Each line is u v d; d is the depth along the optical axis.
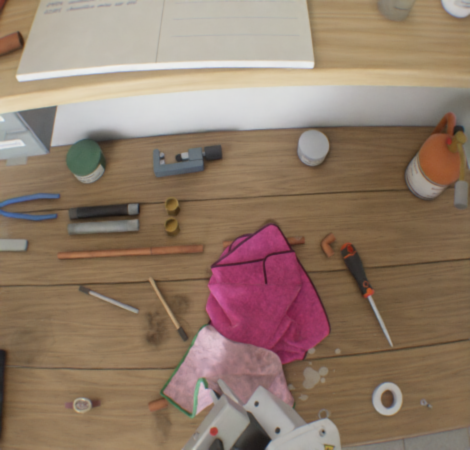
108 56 0.330
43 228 0.756
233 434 0.286
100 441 0.626
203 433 0.285
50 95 0.334
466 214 0.754
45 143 0.601
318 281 0.715
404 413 0.633
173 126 0.797
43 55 0.334
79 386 0.657
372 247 0.734
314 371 0.662
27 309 0.702
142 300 0.708
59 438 0.626
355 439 0.622
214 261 0.730
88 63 0.328
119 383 0.659
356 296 0.704
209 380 0.510
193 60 0.326
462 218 0.751
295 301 0.701
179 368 0.663
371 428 0.627
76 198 0.776
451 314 0.688
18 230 0.755
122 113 0.742
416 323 0.685
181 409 0.633
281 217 0.757
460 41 0.345
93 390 0.655
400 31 0.348
